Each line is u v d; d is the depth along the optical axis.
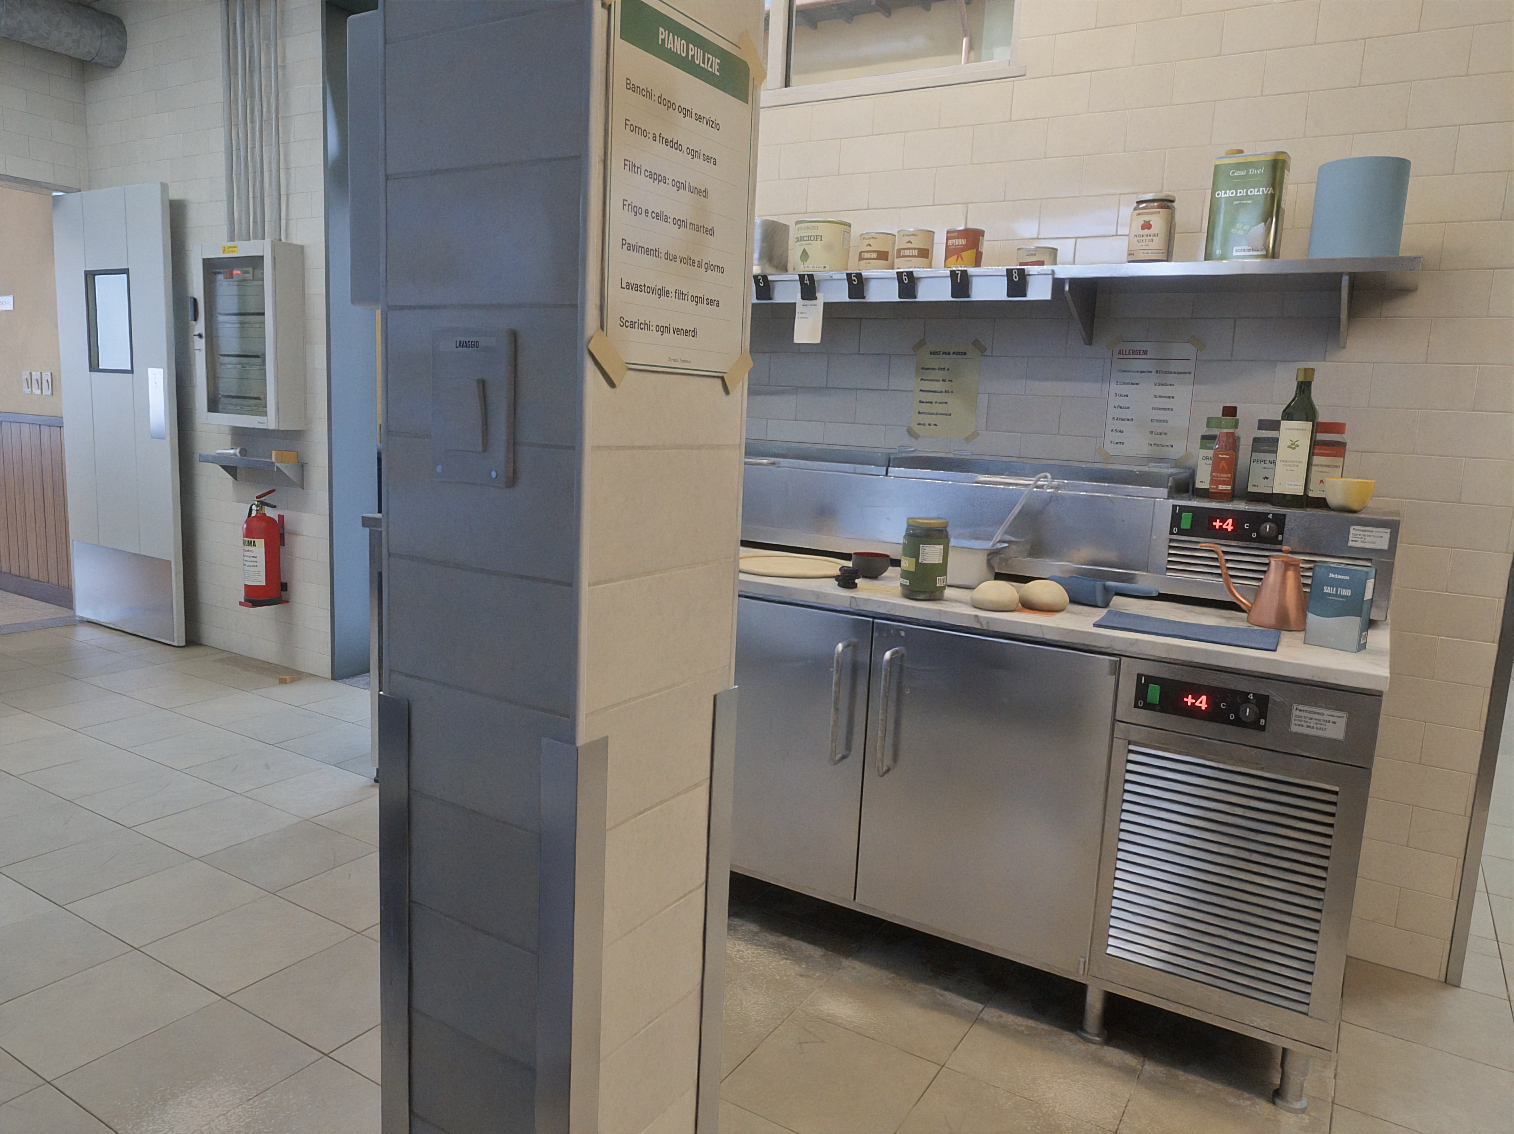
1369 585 1.881
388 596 0.881
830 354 3.094
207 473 4.821
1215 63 2.484
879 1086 1.962
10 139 4.779
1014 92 2.735
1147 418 2.645
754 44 0.877
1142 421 2.652
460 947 0.881
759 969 2.349
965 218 2.839
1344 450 2.280
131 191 4.681
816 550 2.903
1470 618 2.336
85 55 4.717
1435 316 2.311
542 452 0.774
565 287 0.746
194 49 4.535
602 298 0.749
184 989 2.165
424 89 0.798
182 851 2.796
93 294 5.000
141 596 4.996
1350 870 1.804
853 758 2.277
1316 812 1.832
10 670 4.402
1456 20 2.236
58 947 2.299
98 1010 2.080
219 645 4.918
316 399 4.355
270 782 3.308
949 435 2.924
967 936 2.180
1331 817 1.819
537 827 0.819
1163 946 1.991
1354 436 2.416
